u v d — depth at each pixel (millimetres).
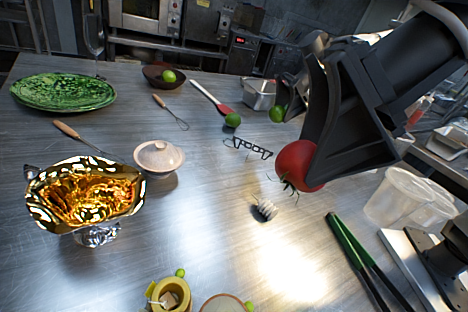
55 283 311
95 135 575
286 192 605
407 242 554
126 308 311
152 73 946
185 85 1002
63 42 2497
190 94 939
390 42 180
